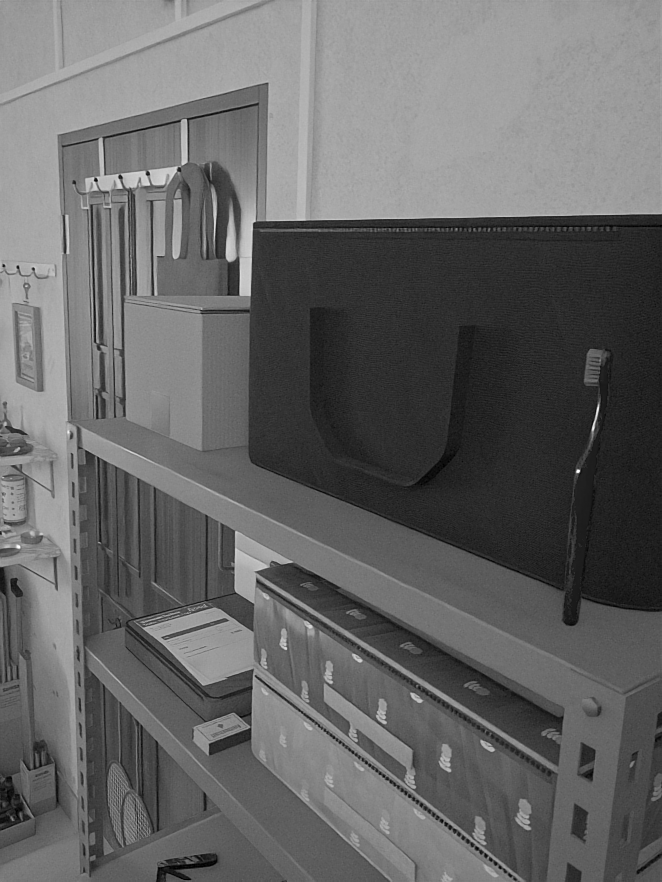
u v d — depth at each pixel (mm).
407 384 651
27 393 2568
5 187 2522
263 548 1109
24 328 2492
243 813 779
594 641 485
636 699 431
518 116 981
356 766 714
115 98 1846
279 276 779
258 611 827
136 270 1857
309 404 733
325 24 1245
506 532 587
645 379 497
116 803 2322
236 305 920
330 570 626
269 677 822
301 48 1278
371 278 674
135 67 1753
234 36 1443
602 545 527
